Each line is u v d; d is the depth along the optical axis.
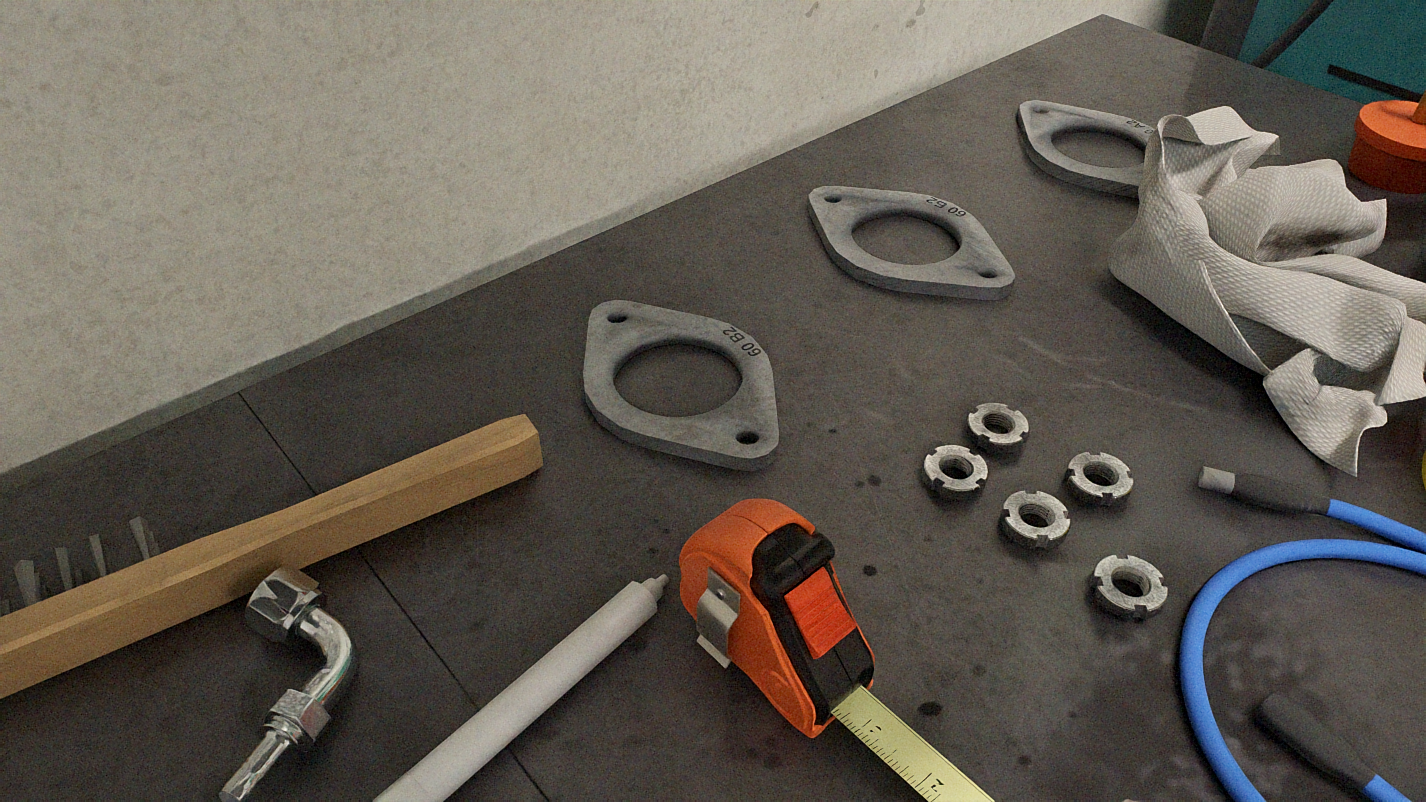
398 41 0.510
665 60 0.629
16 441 0.489
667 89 0.643
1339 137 0.655
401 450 0.444
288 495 0.425
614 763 0.336
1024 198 0.599
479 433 0.418
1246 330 0.497
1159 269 0.496
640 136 0.649
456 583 0.391
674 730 0.345
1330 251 0.519
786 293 0.530
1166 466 0.437
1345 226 0.491
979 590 0.389
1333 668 0.363
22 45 0.407
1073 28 0.784
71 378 0.491
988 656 0.367
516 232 0.624
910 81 0.805
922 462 0.439
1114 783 0.331
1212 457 0.441
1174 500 0.423
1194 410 0.464
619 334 0.491
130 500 0.422
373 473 0.401
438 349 0.496
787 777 0.333
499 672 0.362
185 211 0.484
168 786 0.330
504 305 0.522
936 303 0.523
